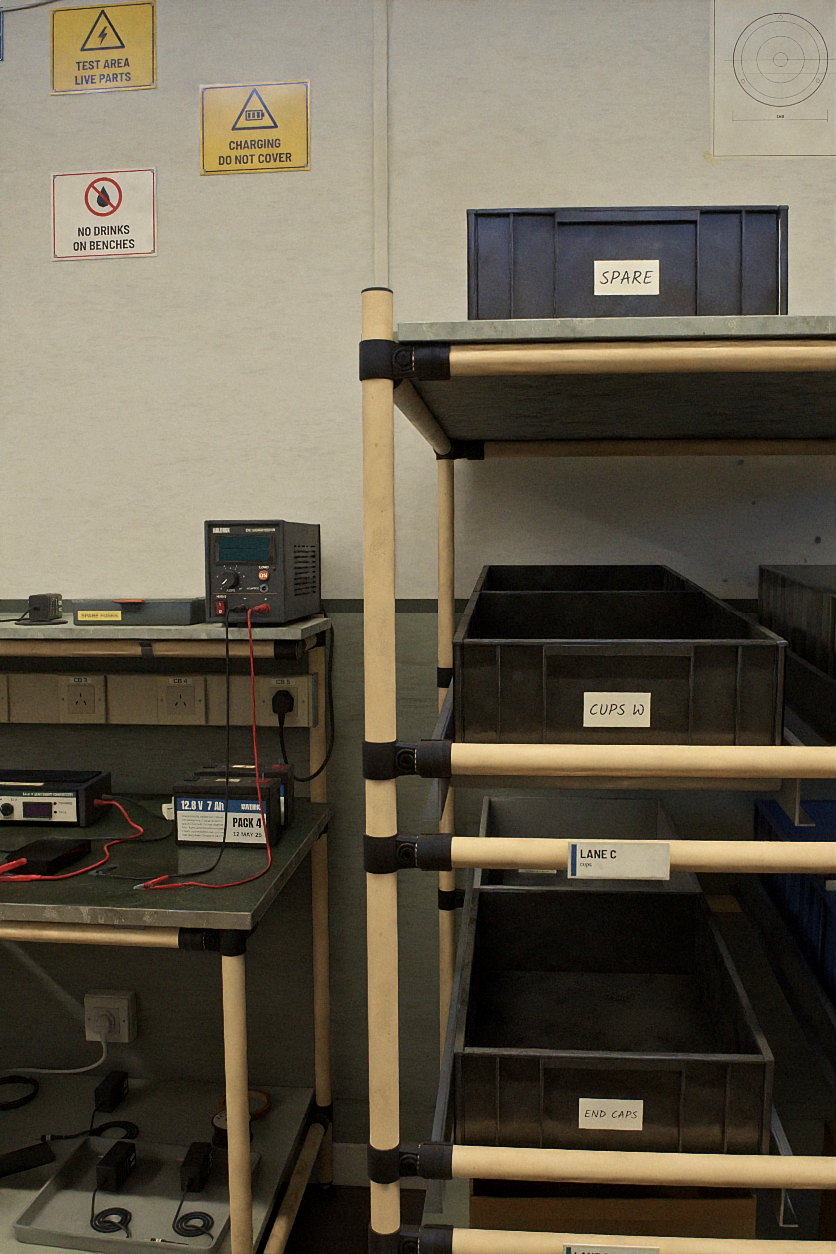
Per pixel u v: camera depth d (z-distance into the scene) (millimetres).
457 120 1782
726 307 967
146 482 1876
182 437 1864
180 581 1883
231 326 1842
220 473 1862
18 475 1897
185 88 1820
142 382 1864
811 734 1800
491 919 1362
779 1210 958
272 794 1551
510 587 1727
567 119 1765
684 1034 1202
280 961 1916
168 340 1854
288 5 1794
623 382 1137
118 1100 1831
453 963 1816
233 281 1836
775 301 964
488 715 961
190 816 1552
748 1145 969
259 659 1879
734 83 1735
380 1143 966
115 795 1880
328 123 1802
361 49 1788
